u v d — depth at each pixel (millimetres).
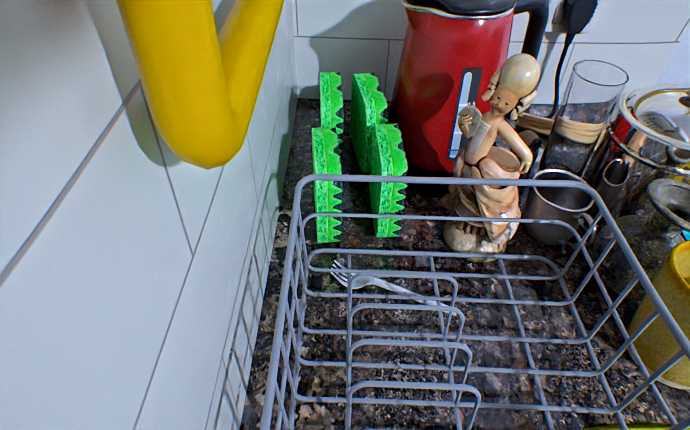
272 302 471
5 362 117
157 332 206
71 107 139
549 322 463
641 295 450
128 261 177
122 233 171
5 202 114
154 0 120
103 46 156
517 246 535
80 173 144
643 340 415
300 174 620
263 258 467
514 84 402
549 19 663
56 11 132
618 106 493
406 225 555
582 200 530
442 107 529
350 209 573
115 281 167
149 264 195
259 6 238
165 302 214
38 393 129
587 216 475
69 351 141
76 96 141
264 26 231
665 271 384
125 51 171
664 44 698
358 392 406
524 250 531
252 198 403
